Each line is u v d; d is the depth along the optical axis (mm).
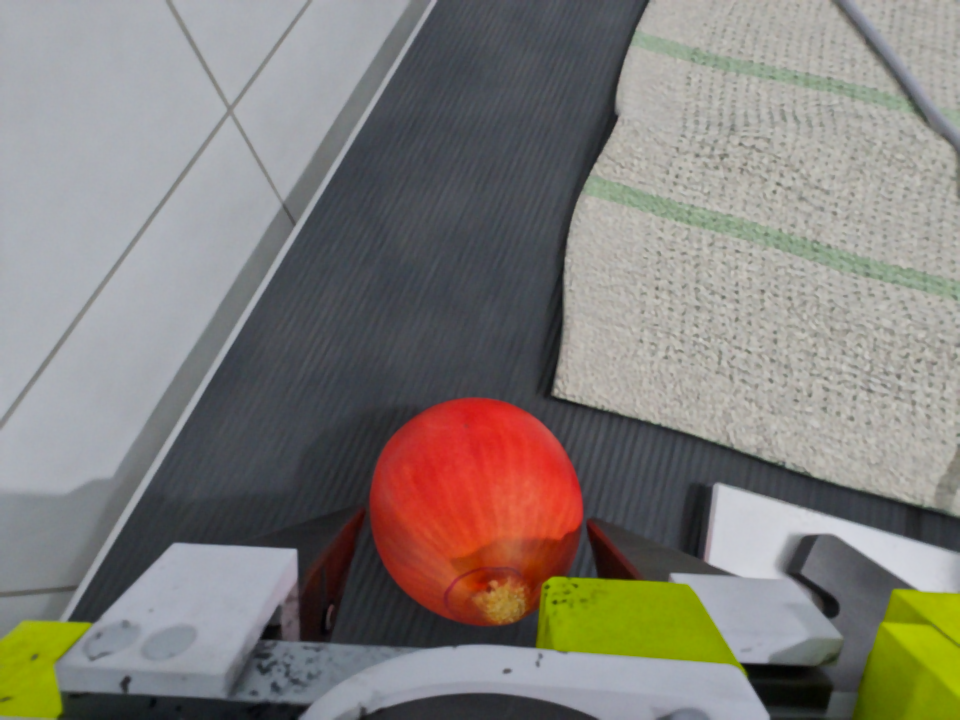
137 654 68
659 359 223
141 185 271
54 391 263
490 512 134
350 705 56
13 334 233
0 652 80
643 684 56
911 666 70
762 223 249
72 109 225
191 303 337
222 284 361
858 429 210
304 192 420
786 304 232
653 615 67
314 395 224
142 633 72
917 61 288
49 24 206
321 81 392
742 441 209
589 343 222
